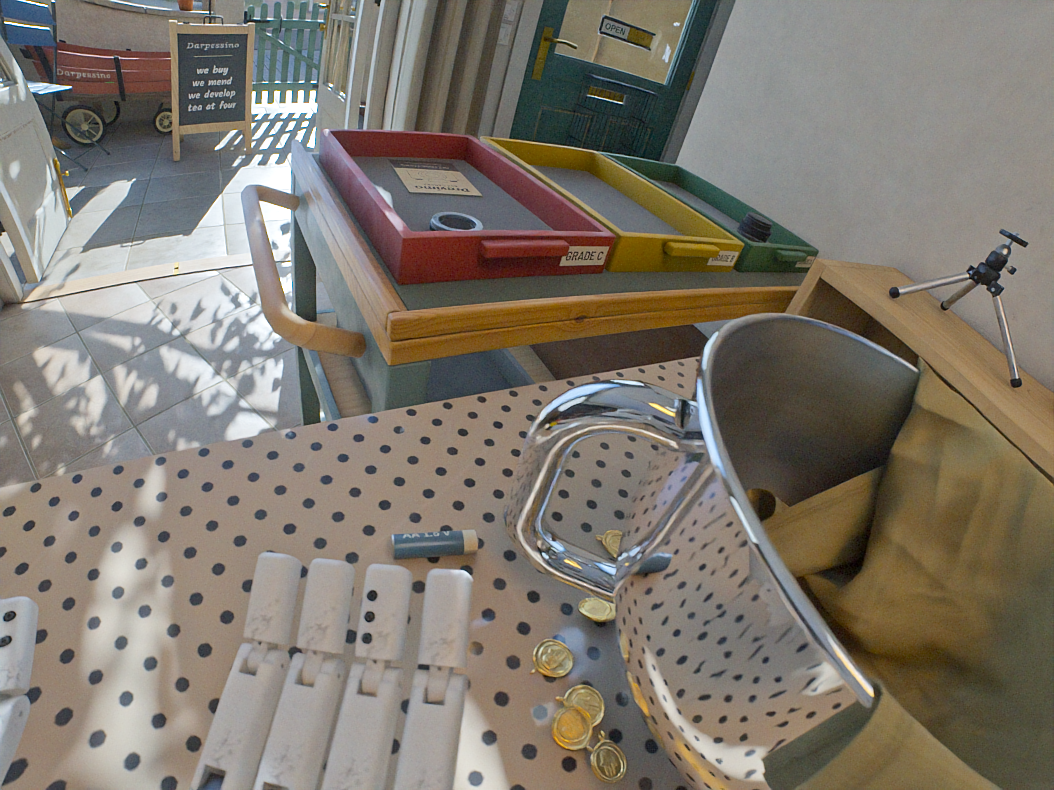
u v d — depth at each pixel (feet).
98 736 0.528
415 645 0.786
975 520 0.643
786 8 2.504
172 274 5.554
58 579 0.660
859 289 1.720
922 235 2.284
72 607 0.639
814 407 0.840
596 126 6.963
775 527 0.855
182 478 0.890
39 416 3.544
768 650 0.351
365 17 4.918
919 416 0.716
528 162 2.783
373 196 1.555
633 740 0.741
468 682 0.761
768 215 3.153
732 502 0.379
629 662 0.558
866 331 2.673
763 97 2.904
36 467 3.199
